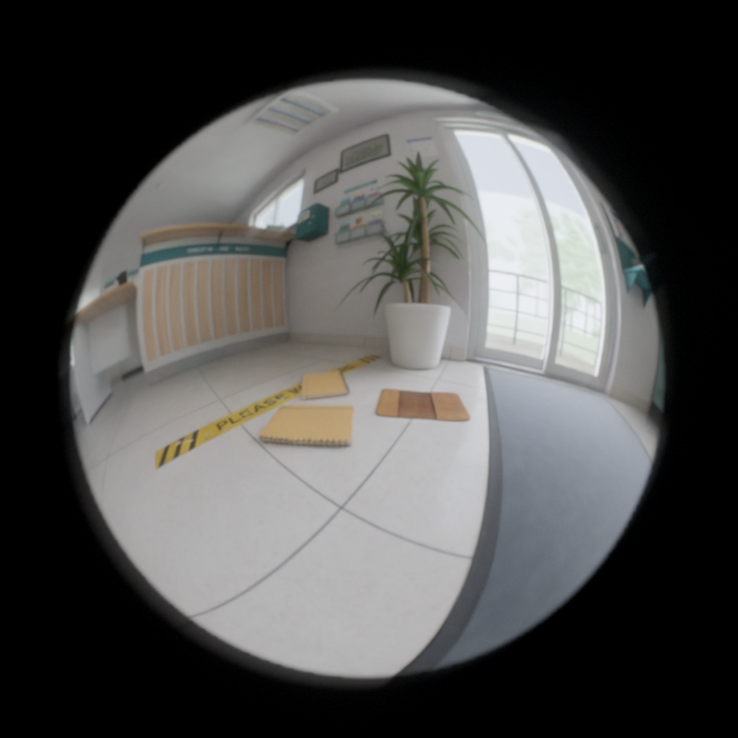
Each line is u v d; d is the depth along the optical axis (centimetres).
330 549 15.5
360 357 102.4
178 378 74.1
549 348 68.2
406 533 17.7
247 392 58.5
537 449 26.4
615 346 29.0
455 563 12.0
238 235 92.6
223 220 172.7
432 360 79.9
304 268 138.7
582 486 11.8
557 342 63.7
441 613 5.6
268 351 128.8
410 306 68.9
